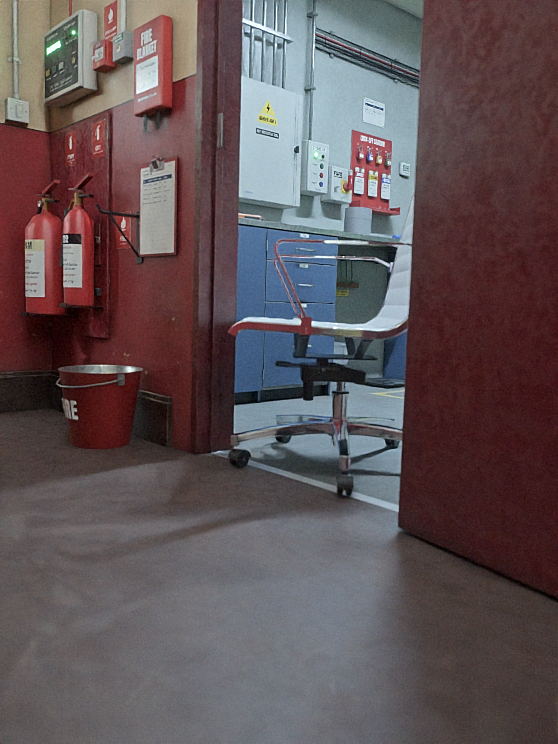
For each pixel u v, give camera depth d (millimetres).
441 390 1348
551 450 1136
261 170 3463
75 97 2602
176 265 2174
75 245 2438
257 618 1048
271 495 1717
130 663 909
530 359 1166
